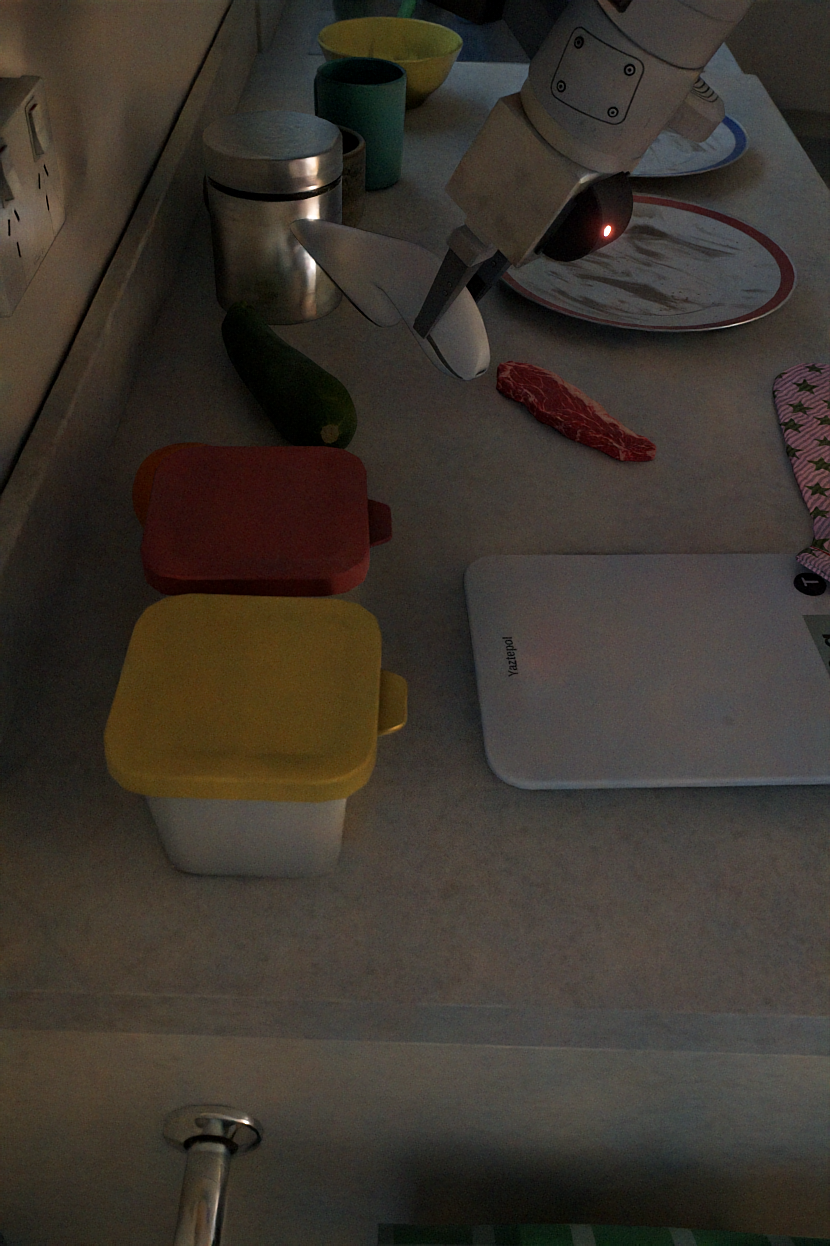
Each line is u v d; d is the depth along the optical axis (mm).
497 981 483
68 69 708
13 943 488
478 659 600
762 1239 517
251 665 492
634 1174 584
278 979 480
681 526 720
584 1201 607
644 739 563
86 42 744
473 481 748
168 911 502
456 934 499
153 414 792
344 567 540
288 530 561
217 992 475
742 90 1343
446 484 744
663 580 653
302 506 576
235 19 1237
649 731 567
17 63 617
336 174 842
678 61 542
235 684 483
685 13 522
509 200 611
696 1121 543
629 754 555
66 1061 513
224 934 495
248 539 555
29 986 474
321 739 463
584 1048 498
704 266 984
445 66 1212
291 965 485
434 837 537
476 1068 511
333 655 498
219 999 475
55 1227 643
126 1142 568
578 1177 587
